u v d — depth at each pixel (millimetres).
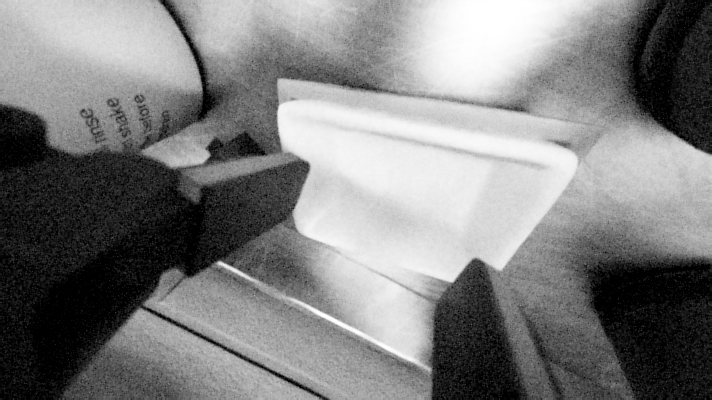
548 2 92
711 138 72
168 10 140
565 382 231
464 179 123
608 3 87
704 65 68
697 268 138
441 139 86
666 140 106
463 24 103
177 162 230
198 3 132
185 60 146
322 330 206
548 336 219
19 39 90
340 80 134
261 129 173
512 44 103
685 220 124
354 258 238
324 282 215
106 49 112
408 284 237
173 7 138
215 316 187
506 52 105
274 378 175
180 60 143
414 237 143
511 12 97
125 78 120
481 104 120
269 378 174
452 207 136
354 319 203
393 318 215
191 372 162
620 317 151
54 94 98
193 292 192
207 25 139
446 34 107
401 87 127
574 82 104
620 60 95
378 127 91
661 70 81
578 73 102
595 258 154
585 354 218
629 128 108
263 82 150
